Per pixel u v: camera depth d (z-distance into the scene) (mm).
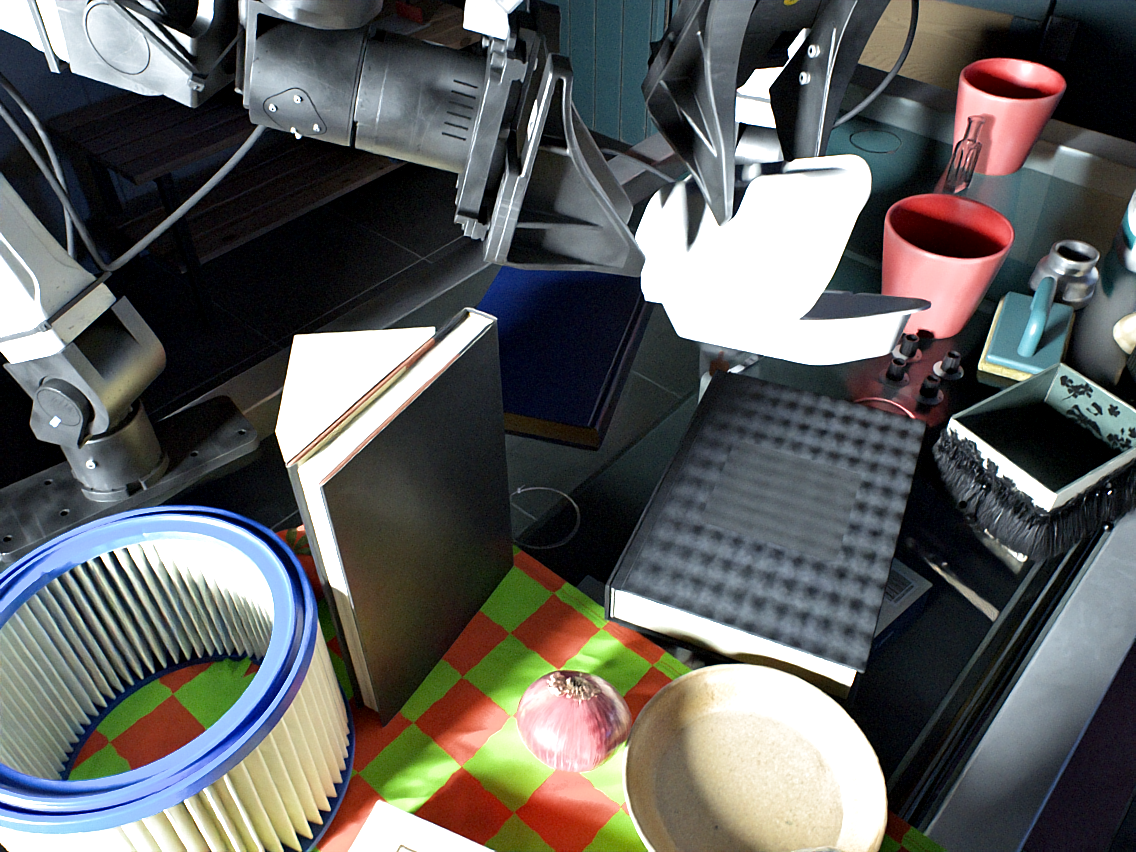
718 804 559
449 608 620
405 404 491
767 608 612
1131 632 647
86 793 436
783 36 530
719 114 472
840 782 566
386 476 497
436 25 2741
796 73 509
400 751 589
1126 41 1912
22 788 438
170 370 2346
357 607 519
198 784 441
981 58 2067
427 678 626
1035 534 664
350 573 500
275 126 462
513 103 475
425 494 540
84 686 596
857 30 470
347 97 445
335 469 458
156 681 627
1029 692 615
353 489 474
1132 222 939
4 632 521
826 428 734
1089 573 683
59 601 557
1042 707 607
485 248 477
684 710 596
